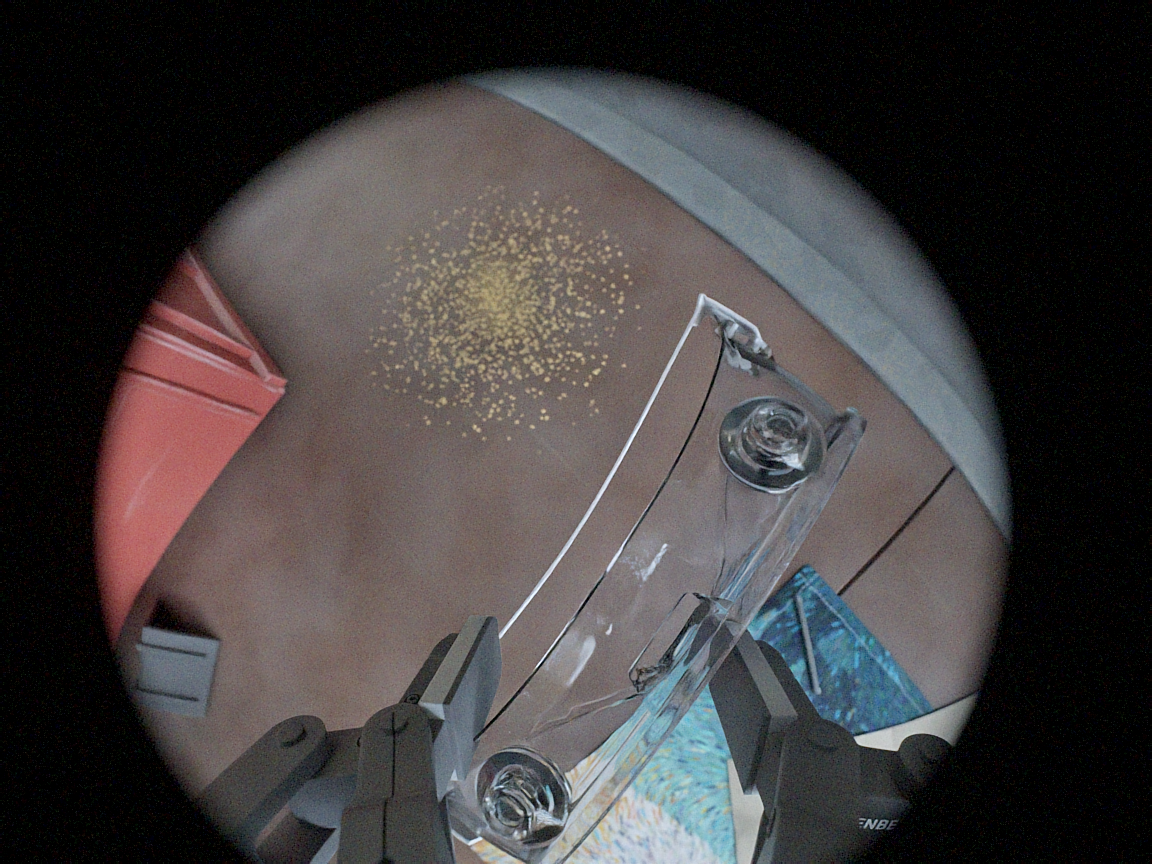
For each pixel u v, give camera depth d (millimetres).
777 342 193
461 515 212
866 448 185
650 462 200
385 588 217
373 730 69
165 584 241
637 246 204
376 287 225
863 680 180
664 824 191
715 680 101
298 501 227
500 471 210
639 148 202
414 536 215
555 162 213
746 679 79
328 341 228
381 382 222
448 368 216
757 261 193
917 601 178
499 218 216
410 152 227
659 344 201
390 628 215
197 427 196
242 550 231
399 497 218
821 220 170
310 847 63
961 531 176
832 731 61
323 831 67
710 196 196
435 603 212
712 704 190
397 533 217
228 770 57
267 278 238
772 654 92
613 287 205
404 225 225
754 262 195
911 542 180
